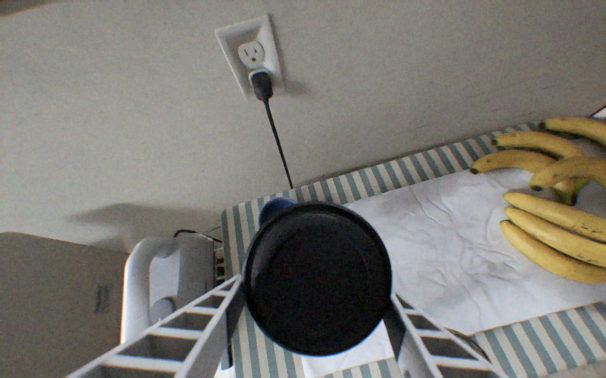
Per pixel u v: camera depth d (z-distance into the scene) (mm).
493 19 348
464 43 375
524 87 523
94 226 611
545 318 330
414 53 368
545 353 315
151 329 88
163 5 240
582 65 502
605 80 580
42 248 443
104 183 467
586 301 330
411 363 93
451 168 442
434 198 419
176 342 86
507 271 357
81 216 554
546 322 328
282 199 401
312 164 598
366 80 394
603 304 328
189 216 695
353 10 289
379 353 337
